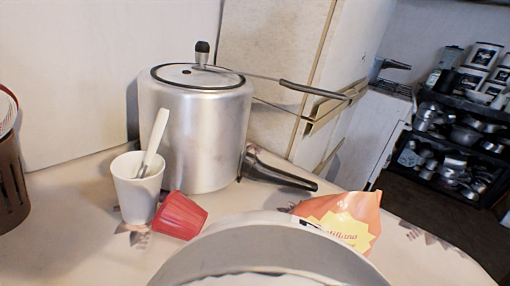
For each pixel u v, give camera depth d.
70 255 0.322
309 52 0.536
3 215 0.320
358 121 1.709
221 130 0.417
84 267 0.312
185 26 0.577
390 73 2.643
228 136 0.434
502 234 1.889
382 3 0.809
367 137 1.704
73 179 0.433
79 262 0.316
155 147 0.379
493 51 1.992
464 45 2.249
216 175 0.459
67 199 0.401
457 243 1.684
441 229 1.788
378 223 0.372
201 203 0.458
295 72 0.567
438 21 2.304
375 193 0.373
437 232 1.747
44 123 0.412
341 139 1.323
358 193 0.378
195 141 0.407
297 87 0.440
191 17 0.581
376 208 0.372
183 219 0.354
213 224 0.104
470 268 0.431
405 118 1.541
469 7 2.163
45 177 0.414
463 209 2.102
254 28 0.595
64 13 0.375
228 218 0.103
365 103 1.651
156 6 0.496
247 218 0.097
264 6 0.565
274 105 0.624
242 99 0.423
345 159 1.837
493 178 2.179
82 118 0.462
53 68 0.392
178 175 0.435
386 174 2.398
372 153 1.714
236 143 0.463
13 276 0.287
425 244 0.463
